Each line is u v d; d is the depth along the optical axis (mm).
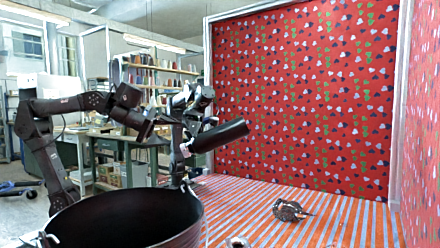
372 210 1015
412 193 698
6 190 3292
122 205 669
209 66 1529
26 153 4140
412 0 943
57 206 754
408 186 788
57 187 756
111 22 3834
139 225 681
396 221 920
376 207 1044
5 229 2365
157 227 684
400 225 890
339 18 1122
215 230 872
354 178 1146
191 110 918
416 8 854
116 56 3319
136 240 675
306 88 1236
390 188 1035
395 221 920
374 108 1075
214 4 6019
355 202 1099
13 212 2741
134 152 6220
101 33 6982
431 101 508
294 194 1210
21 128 733
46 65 6037
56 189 756
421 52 676
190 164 2871
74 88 4033
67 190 772
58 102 731
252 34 1379
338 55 1138
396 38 1010
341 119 1155
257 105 1401
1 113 5204
